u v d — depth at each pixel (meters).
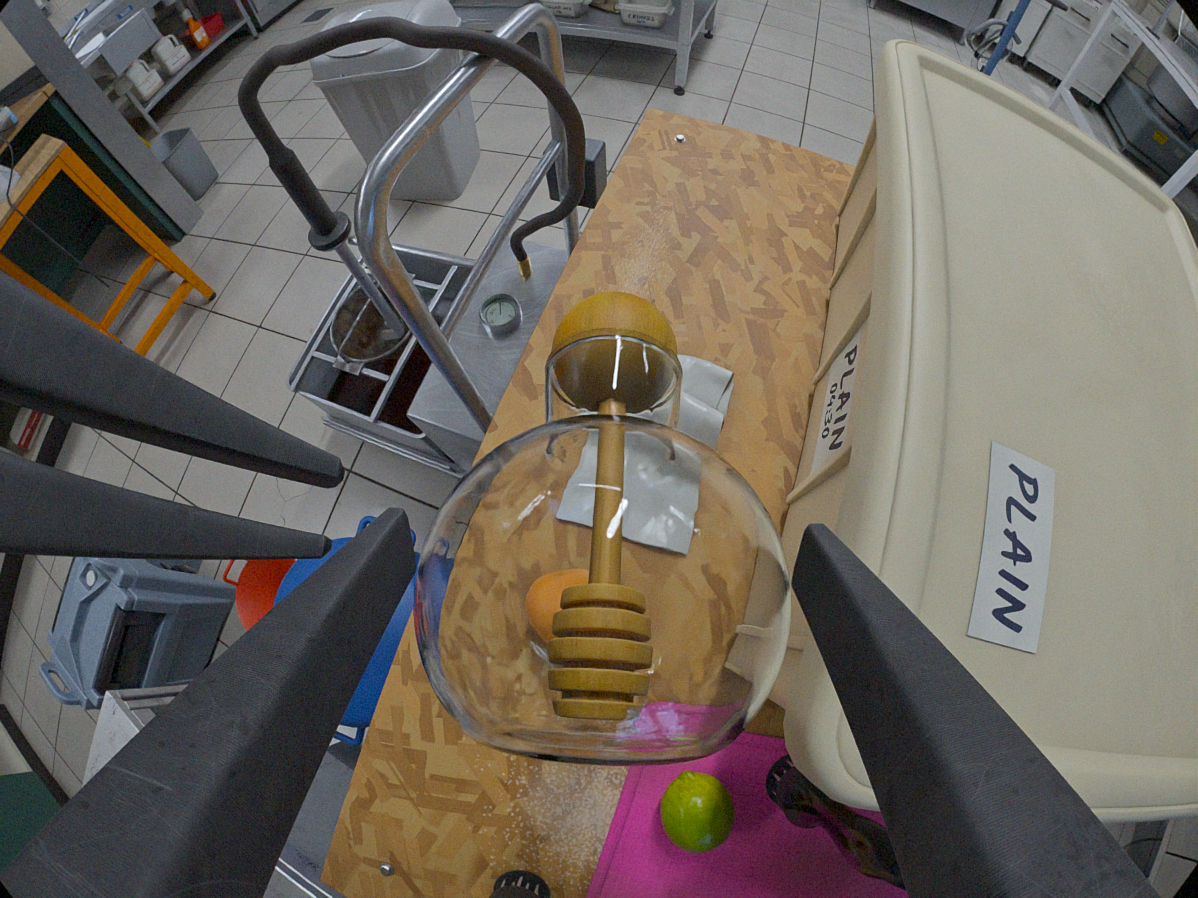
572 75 1.712
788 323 0.477
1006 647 0.175
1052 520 0.190
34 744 0.917
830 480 0.317
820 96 1.647
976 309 0.231
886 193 0.268
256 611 0.948
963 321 0.229
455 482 1.189
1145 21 0.856
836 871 0.307
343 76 0.994
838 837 0.221
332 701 0.063
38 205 1.152
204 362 1.354
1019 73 1.872
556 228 1.425
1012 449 0.205
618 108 1.619
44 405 0.053
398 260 0.354
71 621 0.661
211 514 0.067
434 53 0.993
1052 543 0.188
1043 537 0.188
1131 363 0.217
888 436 0.201
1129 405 0.208
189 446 0.069
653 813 0.339
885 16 1.988
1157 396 0.209
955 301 0.233
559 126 0.546
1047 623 0.175
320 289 1.407
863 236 0.385
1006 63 1.903
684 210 0.529
